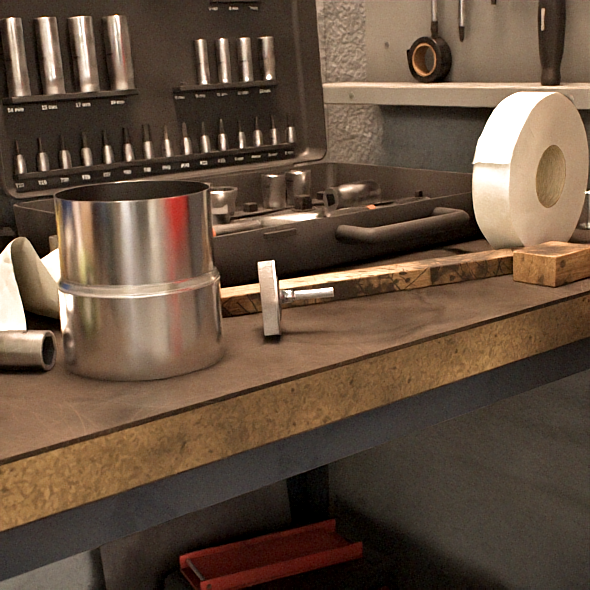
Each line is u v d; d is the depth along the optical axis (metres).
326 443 0.715
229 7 1.260
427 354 0.712
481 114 1.274
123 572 1.357
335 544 1.385
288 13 1.316
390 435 0.754
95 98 1.159
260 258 0.871
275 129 1.302
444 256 0.967
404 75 1.317
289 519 1.524
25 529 0.581
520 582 1.362
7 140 1.100
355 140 1.454
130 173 1.193
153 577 1.385
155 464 0.585
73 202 0.630
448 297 0.815
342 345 0.698
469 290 0.834
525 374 0.843
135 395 0.615
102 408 0.595
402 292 0.837
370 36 1.350
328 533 1.416
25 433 0.560
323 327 0.744
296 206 1.092
